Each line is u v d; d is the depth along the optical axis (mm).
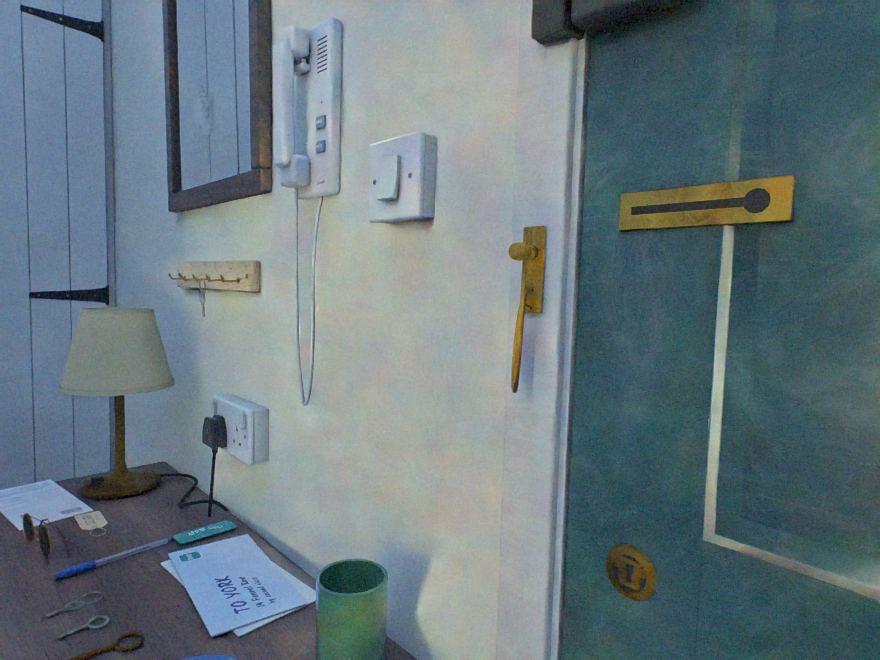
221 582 713
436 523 590
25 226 1363
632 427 425
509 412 493
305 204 768
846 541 341
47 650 586
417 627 619
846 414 339
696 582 393
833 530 346
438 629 593
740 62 364
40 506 941
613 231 432
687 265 391
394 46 616
